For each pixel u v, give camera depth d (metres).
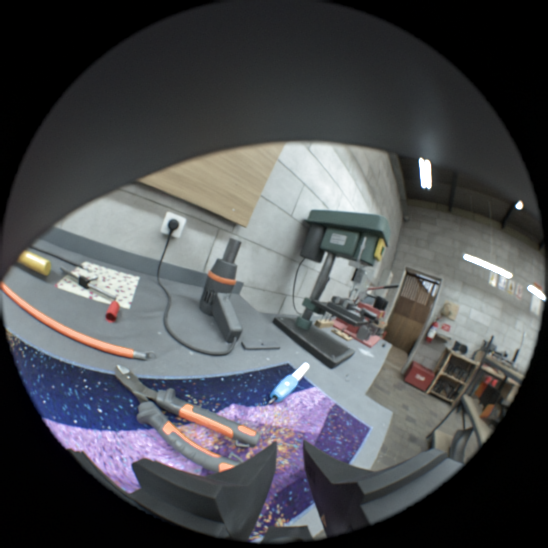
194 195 0.451
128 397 0.092
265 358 0.310
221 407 0.152
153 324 0.247
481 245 1.272
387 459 0.404
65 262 0.183
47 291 0.087
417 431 0.611
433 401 1.080
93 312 0.161
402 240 2.739
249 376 0.236
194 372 0.193
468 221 1.525
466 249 1.575
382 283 2.231
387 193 1.636
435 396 1.200
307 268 0.966
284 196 0.710
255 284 0.759
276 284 0.844
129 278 0.349
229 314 0.340
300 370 0.277
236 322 0.330
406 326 3.763
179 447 0.064
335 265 1.171
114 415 0.060
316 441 0.127
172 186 0.398
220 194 0.502
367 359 0.636
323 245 0.713
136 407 0.088
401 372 2.071
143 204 0.383
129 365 0.135
